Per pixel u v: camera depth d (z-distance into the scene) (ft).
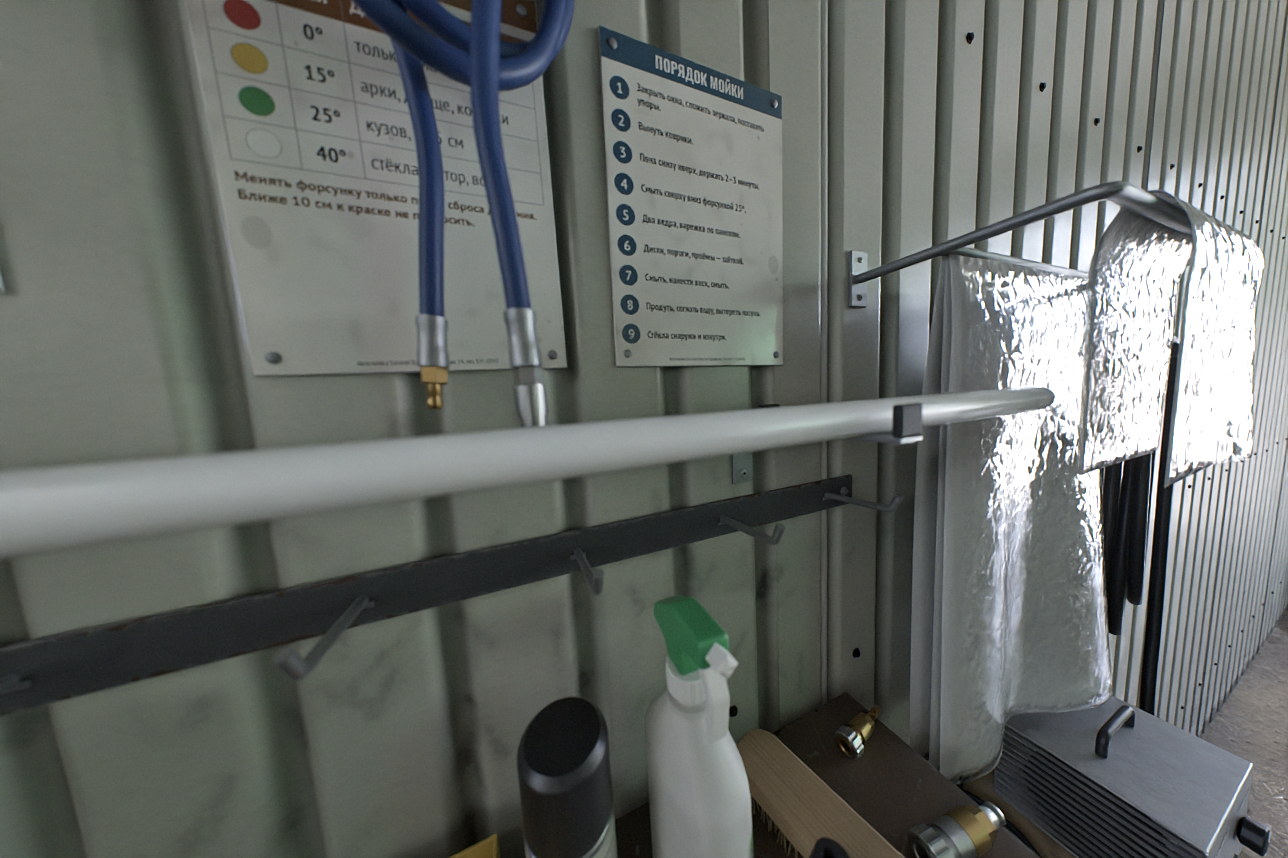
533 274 0.882
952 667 1.237
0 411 0.582
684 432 0.536
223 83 0.645
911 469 1.596
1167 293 1.208
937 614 1.236
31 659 0.598
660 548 1.074
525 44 0.758
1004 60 1.644
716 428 0.559
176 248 0.664
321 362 0.731
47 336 0.595
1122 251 1.017
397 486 0.392
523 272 0.630
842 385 1.375
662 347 1.040
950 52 1.495
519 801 0.984
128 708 0.667
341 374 0.756
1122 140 2.220
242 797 0.743
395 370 0.783
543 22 0.738
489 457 0.427
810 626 1.407
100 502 0.304
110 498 0.307
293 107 0.685
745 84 1.084
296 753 0.806
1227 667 4.819
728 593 1.227
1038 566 1.470
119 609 0.652
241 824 0.746
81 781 0.650
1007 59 1.653
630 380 1.021
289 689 0.792
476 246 0.828
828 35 1.258
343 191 0.724
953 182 1.560
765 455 1.280
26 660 0.596
